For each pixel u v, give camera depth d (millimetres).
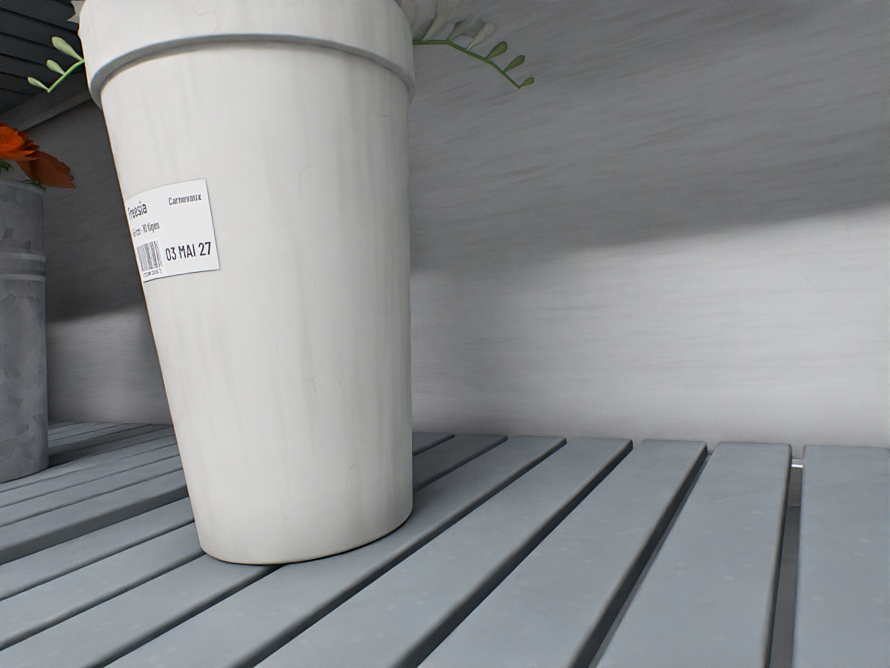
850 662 206
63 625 288
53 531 440
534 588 279
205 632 269
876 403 455
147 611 294
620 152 535
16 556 419
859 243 452
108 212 944
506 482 456
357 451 340
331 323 325
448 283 638
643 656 220
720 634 229
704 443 500
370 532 349
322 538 334
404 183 372
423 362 664
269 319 314
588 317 564
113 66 311
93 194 961
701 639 227
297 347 319
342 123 321
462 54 606
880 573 262
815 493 363
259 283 311
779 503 353
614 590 272
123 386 966
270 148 305
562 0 549
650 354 538
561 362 581
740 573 274
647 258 531
